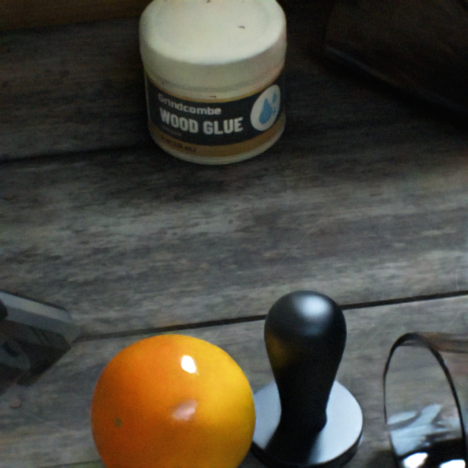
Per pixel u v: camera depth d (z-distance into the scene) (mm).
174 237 768
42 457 658
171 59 765
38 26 920
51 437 667
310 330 595
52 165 816
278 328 600
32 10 910
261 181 800
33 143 832
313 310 600
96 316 725
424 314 720
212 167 811
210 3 804
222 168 810
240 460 615
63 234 772
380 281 738
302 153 818
